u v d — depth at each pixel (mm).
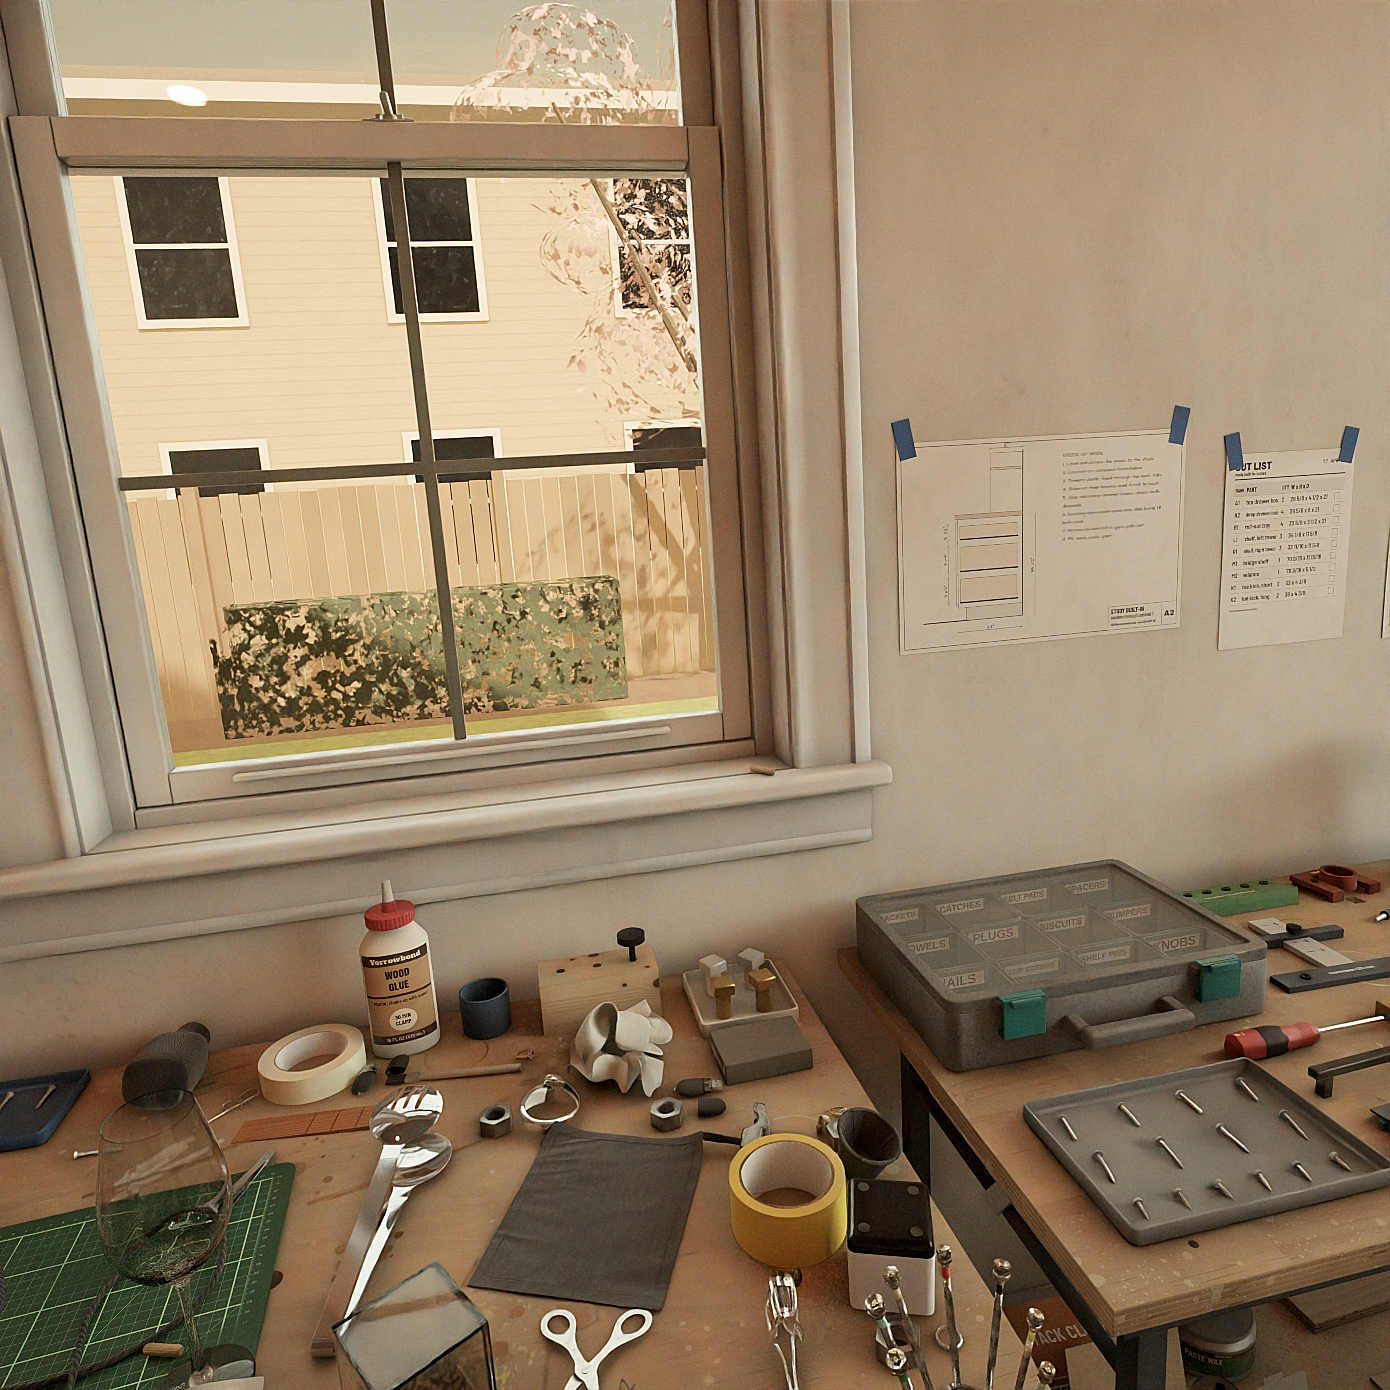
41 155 1014
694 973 1193
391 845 1092
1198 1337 1194
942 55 1113
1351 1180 778
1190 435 1270
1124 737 1332
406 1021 1068
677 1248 771
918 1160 1254
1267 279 1253
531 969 1208
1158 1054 991
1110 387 1233
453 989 1191
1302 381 1291
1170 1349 1113
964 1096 943
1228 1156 832
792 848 1242
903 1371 521
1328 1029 991
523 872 1172
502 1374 669
